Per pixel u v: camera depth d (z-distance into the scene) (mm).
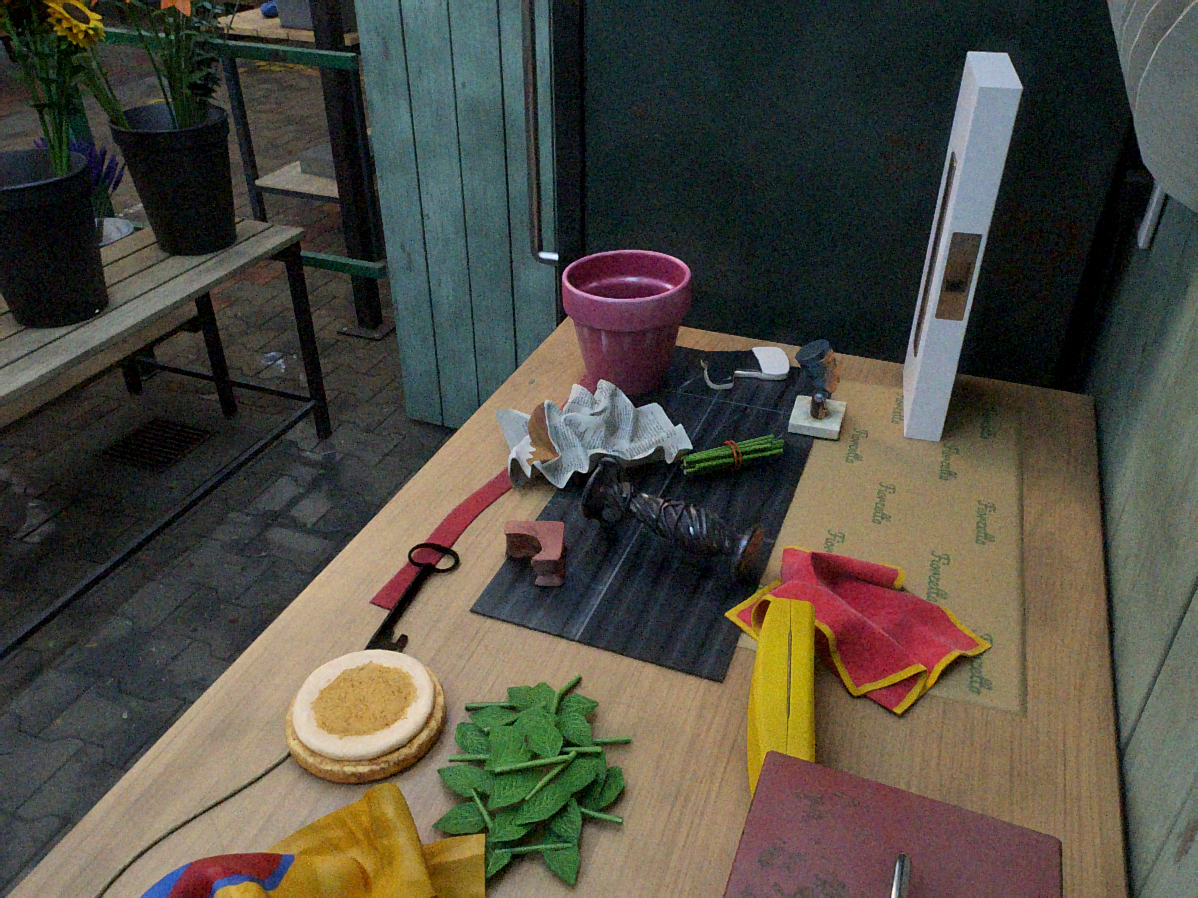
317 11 2695
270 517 2377
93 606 2113
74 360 1840
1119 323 1065
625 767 668
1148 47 419
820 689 727
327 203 4251
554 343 1195
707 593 811
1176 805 558
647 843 619
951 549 865
